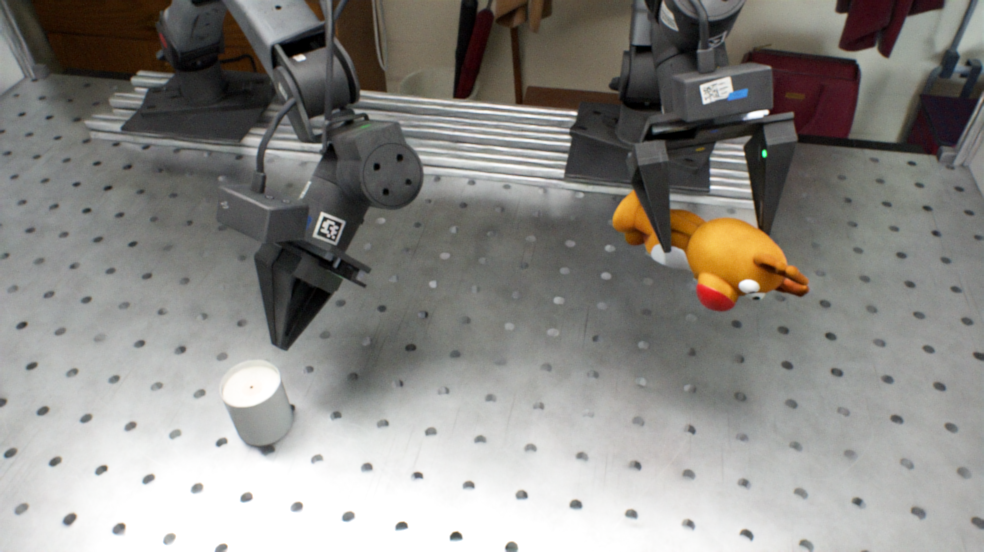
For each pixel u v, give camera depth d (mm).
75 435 741
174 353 817
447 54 2110
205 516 674
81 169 1075
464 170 1032
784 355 796
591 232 949
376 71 2115
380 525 664
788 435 723
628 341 815
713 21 563
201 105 1103
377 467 707
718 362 791
